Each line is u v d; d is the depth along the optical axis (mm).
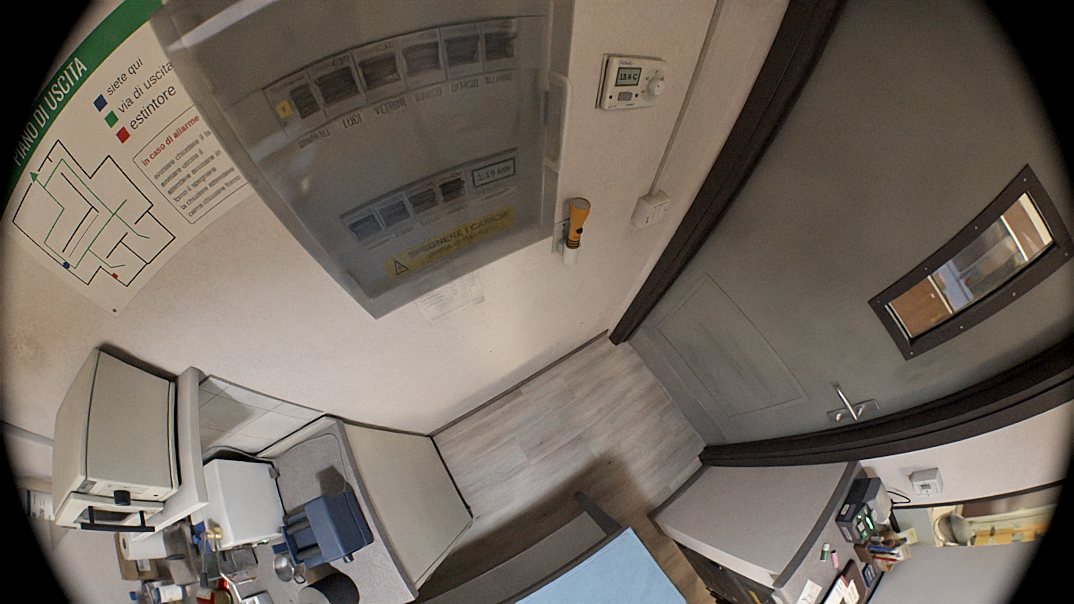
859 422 526
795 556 411
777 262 661
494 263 551
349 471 573
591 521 1066
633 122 419
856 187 364
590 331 1508
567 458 1411
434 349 692
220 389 311
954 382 222
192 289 194
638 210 669
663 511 1207
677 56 322
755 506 738
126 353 137
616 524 692
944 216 188
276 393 434
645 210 647
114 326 110
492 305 683
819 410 675
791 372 752
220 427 362
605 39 260
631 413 1536
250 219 206
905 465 327
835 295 525
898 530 317
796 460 737
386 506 622
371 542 477
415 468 960
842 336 538
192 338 227
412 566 533
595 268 855
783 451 798
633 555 570
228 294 240
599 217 626
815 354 643
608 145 441
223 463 376
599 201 573
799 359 706
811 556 379
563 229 577
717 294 938
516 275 634
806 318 637
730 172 597
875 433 439
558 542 1019
